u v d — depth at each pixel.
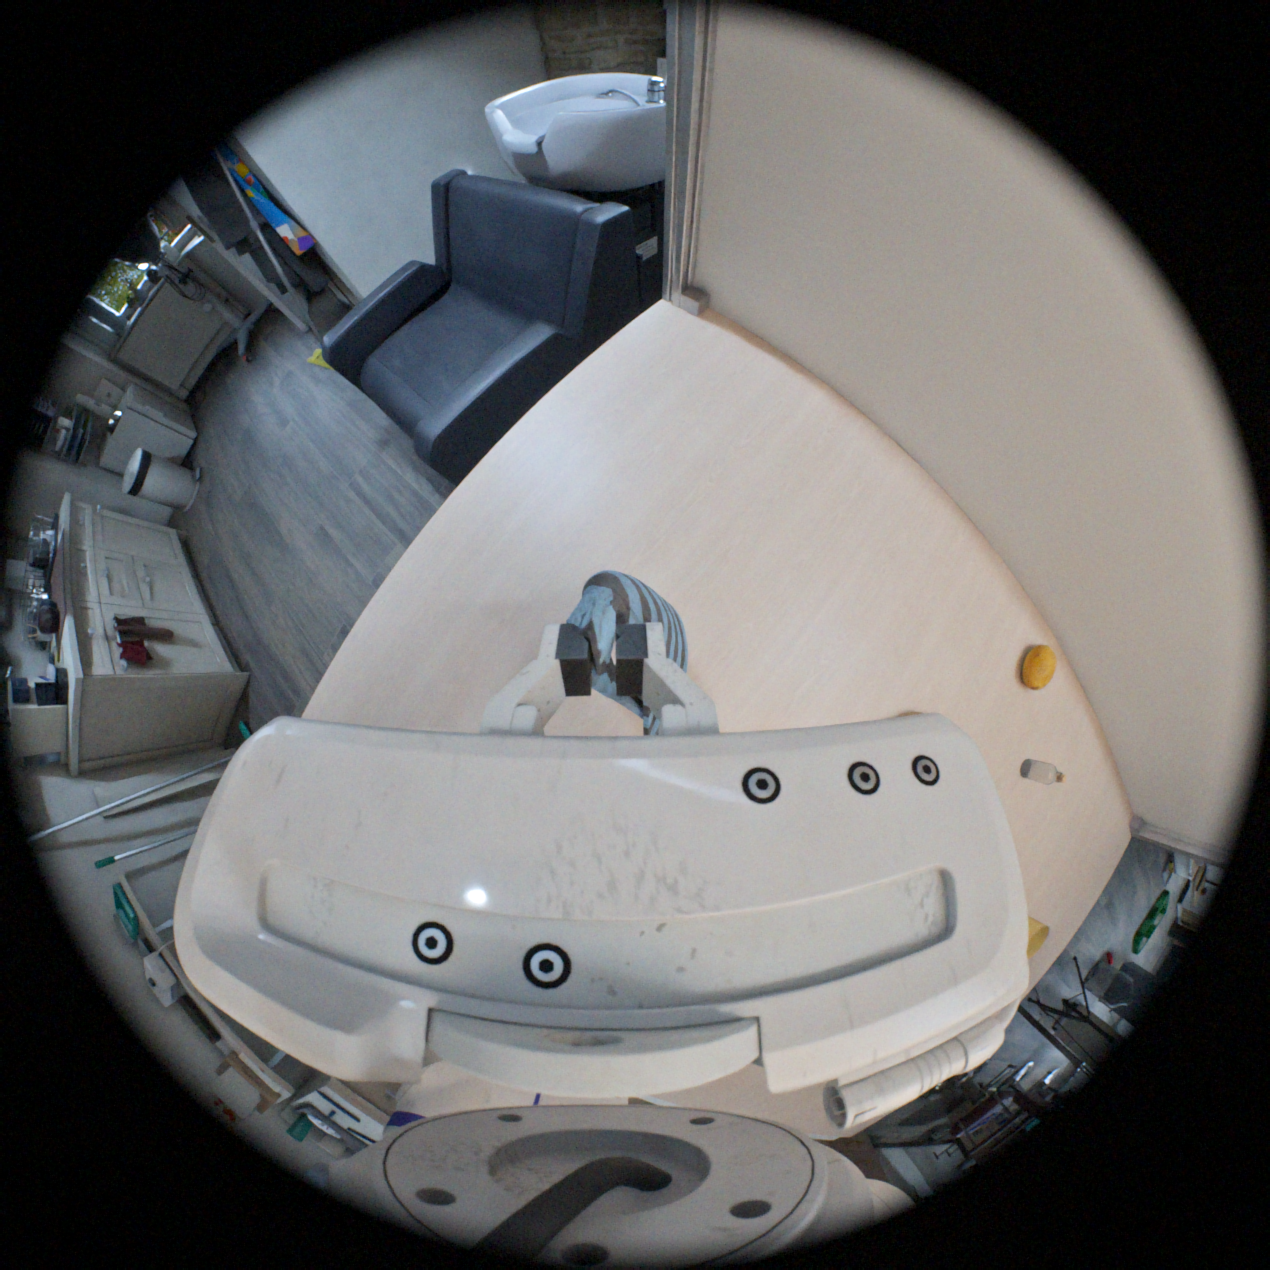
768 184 0.271
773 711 0.516
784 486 0.533
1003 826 0.058
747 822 0.066
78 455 0.607
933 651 0.509
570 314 0.748
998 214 0.129
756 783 0.071
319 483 1.352
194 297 0.952
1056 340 0.188
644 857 0.062
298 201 0.543
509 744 0.079
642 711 0.251
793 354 0.533
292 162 0.384
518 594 0.540
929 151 0.119
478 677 0.536
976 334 0.270
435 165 0.800
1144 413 0.141
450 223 0.686
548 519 0.544
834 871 0.058
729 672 0.522
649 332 0.557
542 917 0.054
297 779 0.066
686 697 0.098
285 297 1.192
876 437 0.531
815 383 0.540
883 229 0.241
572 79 0.388
